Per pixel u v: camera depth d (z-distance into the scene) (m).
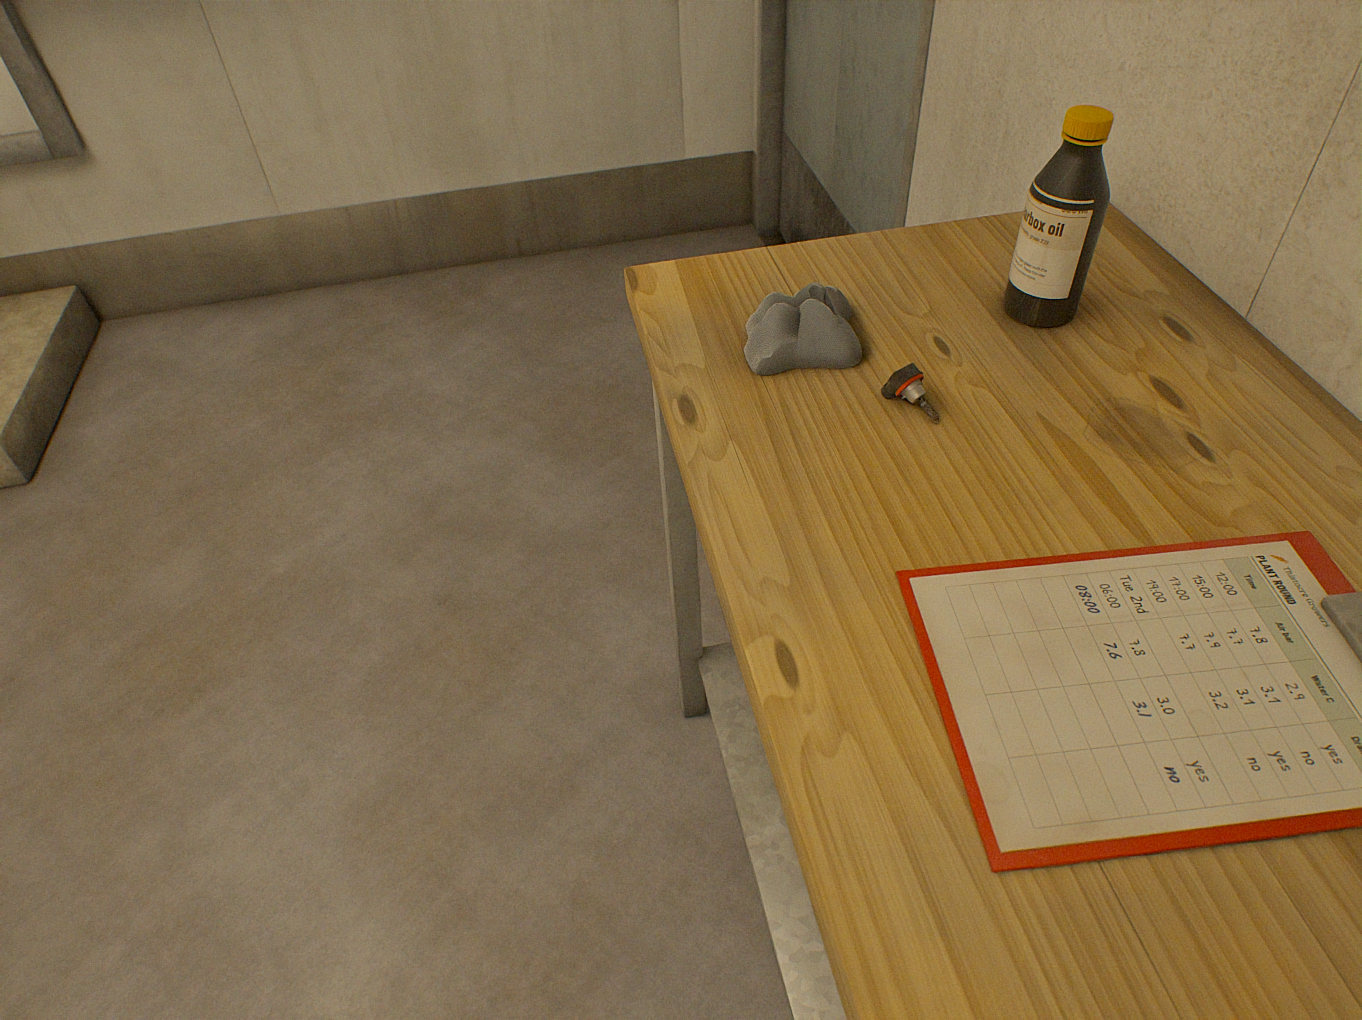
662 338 0.903
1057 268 0.841
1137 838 0.523
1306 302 0.821
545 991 1.289
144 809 1.511
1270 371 0.831
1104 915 0.497
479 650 1.721
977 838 0.531
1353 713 0.571
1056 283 0.852
